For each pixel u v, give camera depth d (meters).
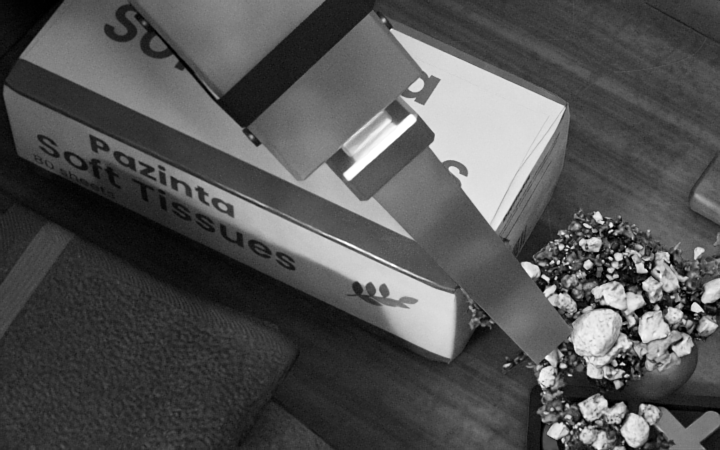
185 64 0.576
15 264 0.917
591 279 0.680
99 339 0.905
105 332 0.907
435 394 0.981
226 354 0.907
